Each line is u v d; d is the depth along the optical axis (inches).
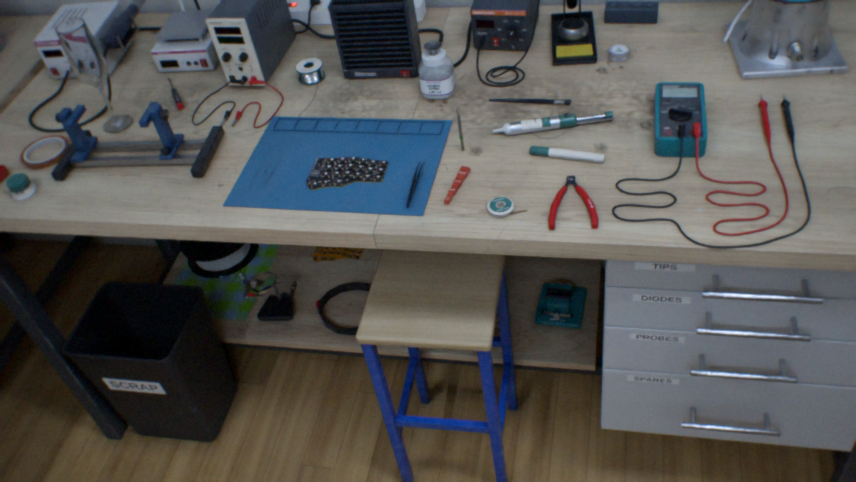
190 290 73.25
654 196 48.88
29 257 100.58
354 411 78.27
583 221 48.10
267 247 87.15
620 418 60.91
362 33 59.20
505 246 48.31
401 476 71.05
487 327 56.38
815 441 58.47
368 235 49.84
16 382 86.21
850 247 44.11
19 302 64.87
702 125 50.96
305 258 85.25
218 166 56.45
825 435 57.74
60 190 56.71
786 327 50.55
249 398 80.93
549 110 56.38
